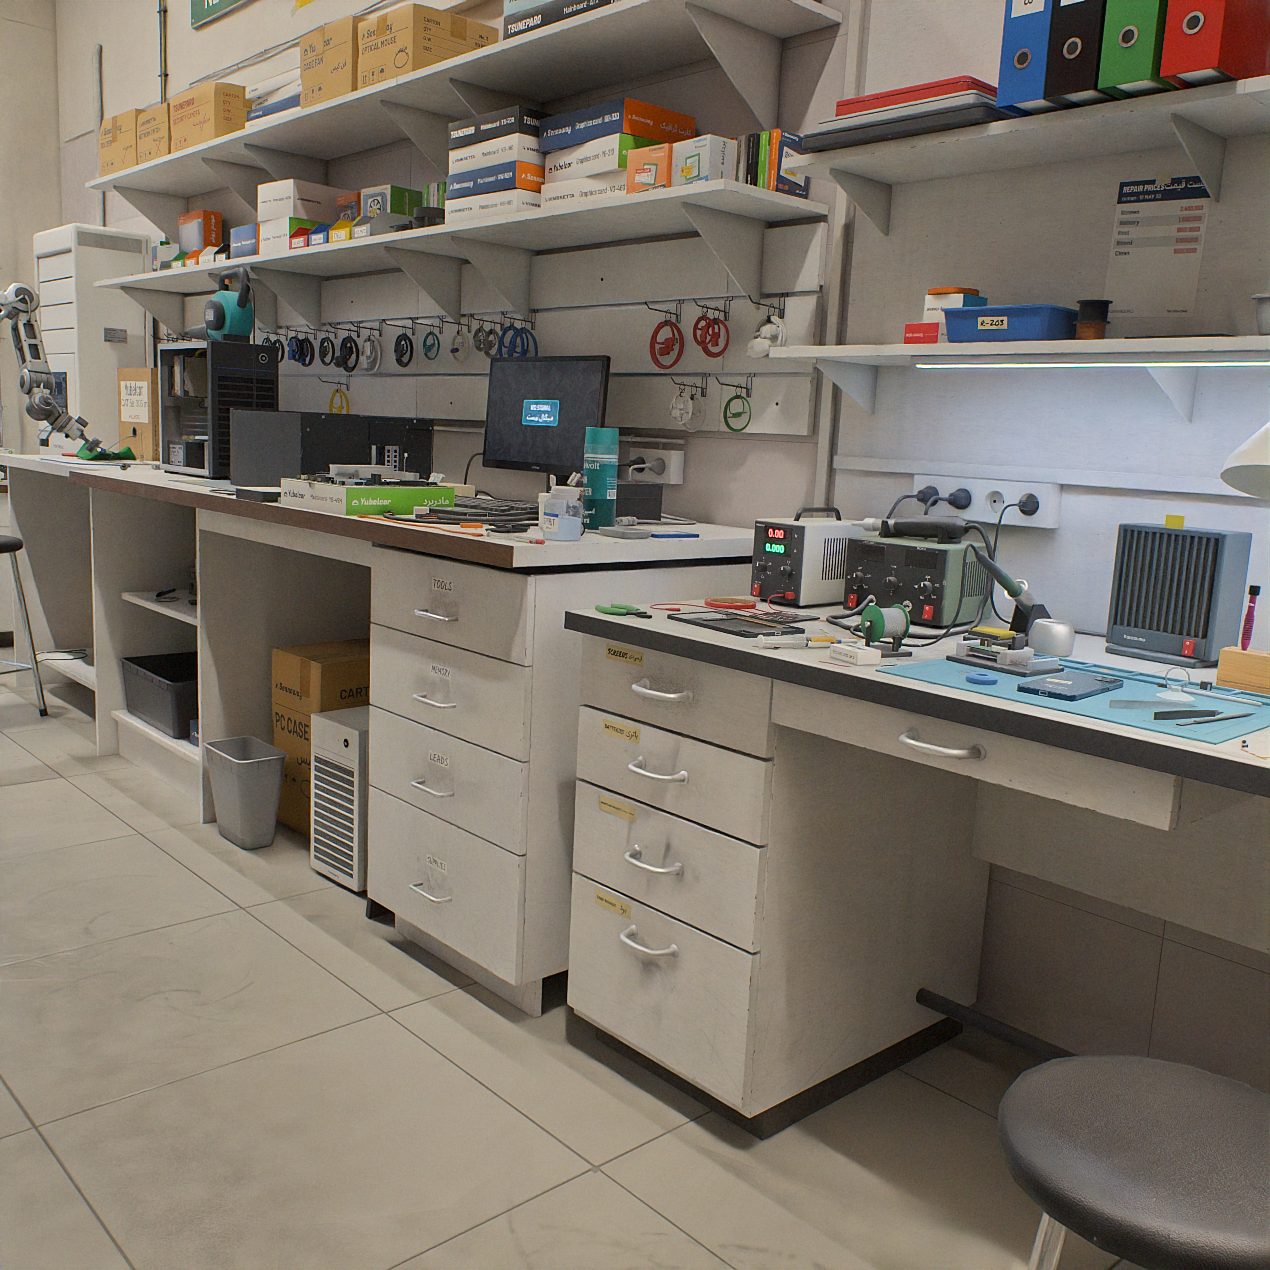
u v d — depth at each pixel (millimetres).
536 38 2506
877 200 2226
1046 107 1793
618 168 2470
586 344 2923
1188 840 1853
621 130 2459
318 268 3657
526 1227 1640
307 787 3090
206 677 3117
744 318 2542
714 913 1816
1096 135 1826
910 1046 2125
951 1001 2053
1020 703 1427
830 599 2173
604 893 2005
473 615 2161
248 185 3954
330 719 2765
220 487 3099
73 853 2923
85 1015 2152
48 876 2774
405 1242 1600
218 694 3147
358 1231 1616
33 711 4248
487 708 2151
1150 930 2012
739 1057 1801
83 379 4706
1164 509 1922
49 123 5542
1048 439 2059
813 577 2134
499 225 2705
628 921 1966
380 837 2470
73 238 4606
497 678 2121
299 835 3125
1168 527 1758
